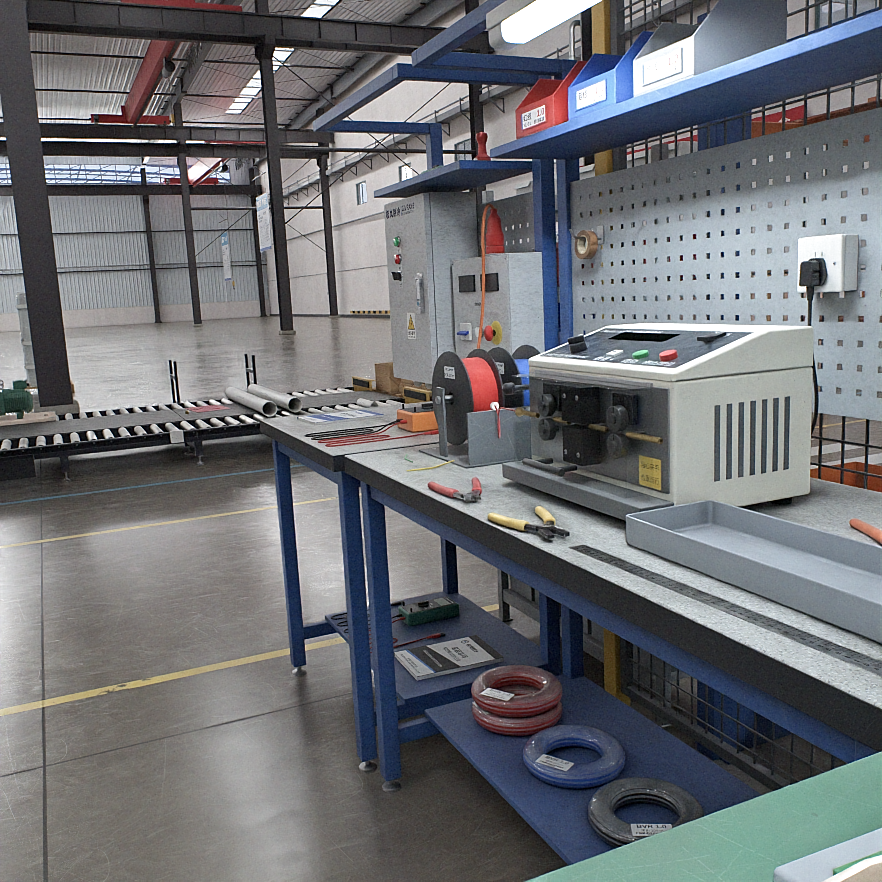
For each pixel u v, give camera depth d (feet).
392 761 6.673
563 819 5.359
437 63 6.071
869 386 4.402
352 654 6.867
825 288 4.433
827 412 4.661
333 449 6.653
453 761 7.111
